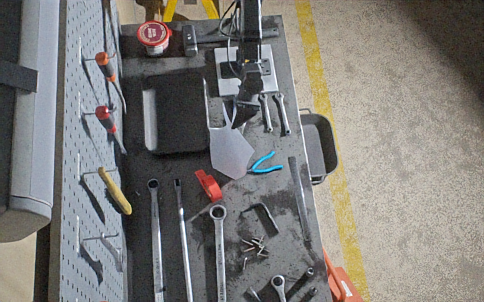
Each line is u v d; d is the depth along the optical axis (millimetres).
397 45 3406
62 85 1166
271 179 2038
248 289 1867
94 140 1444
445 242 2888
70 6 1288
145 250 1912
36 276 998
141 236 1933
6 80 474
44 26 527
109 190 1342
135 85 2188
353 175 3031
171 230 1945
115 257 1317
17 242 913
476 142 3140
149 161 2053
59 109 1142
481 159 3096
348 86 3271
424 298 2763
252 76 1739
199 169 2046
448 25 3482
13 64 485
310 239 1946
